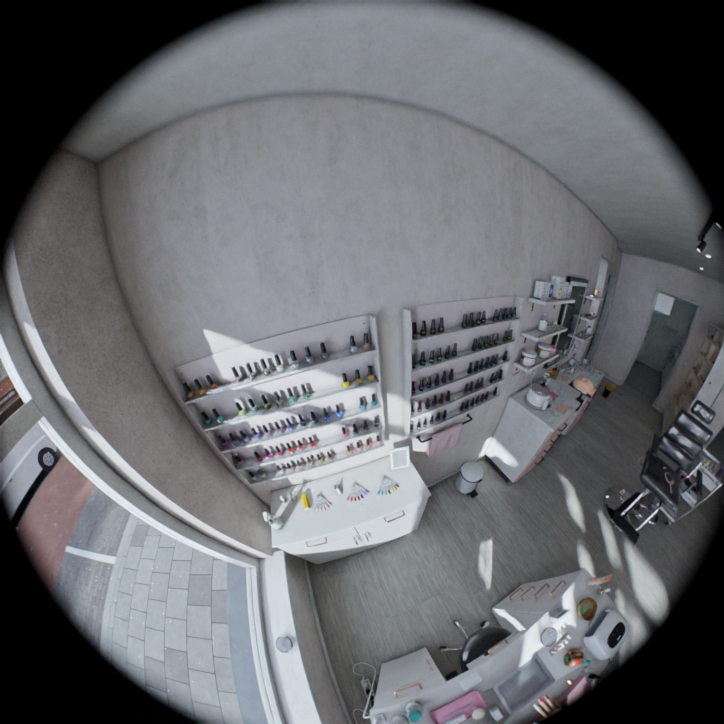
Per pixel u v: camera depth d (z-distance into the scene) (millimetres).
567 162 395
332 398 833
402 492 964
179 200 309
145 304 403
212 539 565
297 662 335
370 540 1097
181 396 546
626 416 1638
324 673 410
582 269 1067
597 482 1171
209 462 694
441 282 738
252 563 727
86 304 210
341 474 1105
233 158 309
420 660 427
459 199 573
